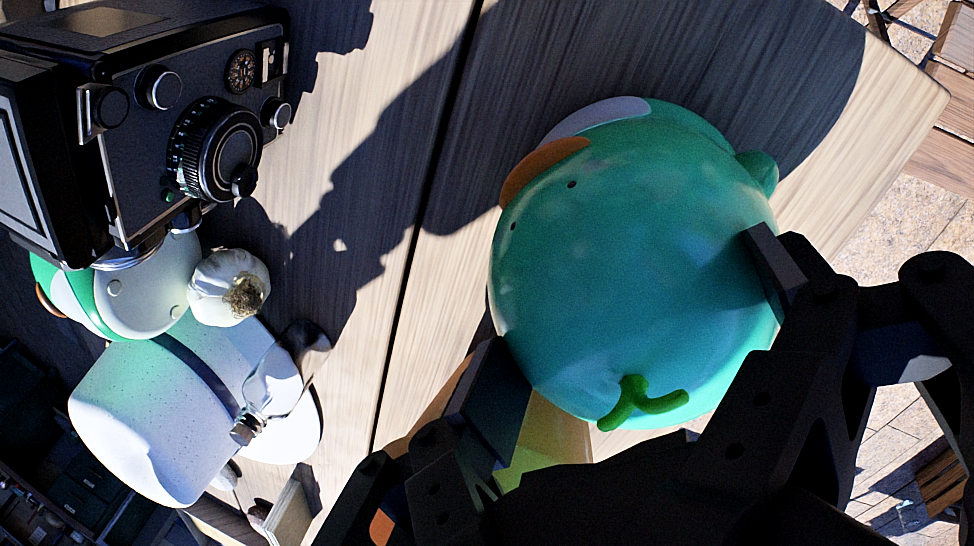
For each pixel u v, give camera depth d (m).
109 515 2.232
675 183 0.115
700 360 0.116
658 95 0.190
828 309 0.069
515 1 0.178
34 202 0.112
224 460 0.384
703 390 0.122
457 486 0.078
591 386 0.128
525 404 0.142
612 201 0.116
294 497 0.519
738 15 0.161
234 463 0.562
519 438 0.219
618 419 0.117
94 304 0.216
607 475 0.070
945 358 0.060
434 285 0.284
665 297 0.110
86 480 2.267
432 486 0.082
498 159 0.226
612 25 0.176
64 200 0.119
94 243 0.139
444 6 0.185
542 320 0.126
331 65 0.212
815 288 0.073
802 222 0.207
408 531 0.113
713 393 0.125
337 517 0.099
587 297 0.116
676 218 0.111
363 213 0.263
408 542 0.109
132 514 2.496
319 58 0.210
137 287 0.240
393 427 0.394
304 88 0.222
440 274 0.278
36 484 2.487
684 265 0.109
